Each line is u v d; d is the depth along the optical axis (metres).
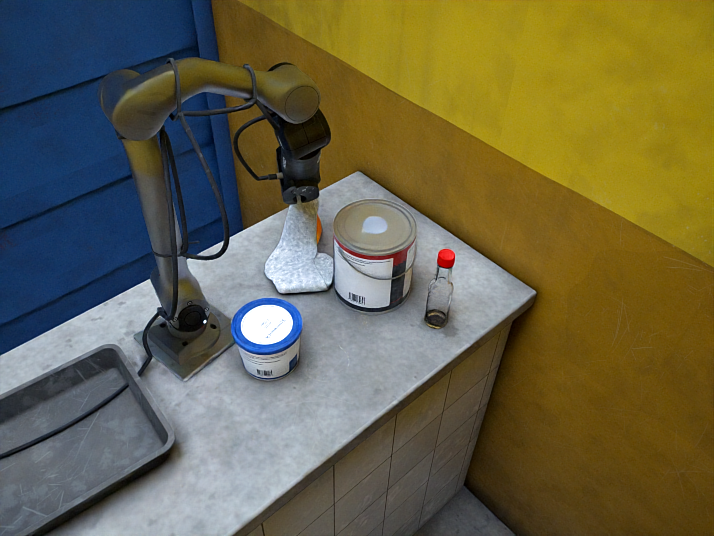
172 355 1.066
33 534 0.849
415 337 1.133
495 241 1.254
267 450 0.970
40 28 1.449
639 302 1.056
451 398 1.314
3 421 0.987
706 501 1.154
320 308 1.177
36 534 0.854
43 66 1.498
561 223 1.104
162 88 0.770
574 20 0.910
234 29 1.632
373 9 1.210
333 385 1.056
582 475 1.396
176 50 1.708
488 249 1.281
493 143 1.137
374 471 1.234
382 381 1.064
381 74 1.280
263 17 1.505
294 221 1.226
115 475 0.884
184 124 0.790
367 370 1.079
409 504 1.540
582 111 0.969
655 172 0.925
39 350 1.097
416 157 1.317
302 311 1.171
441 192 1.309
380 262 1.074
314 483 1.061
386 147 1.379
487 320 1.165
